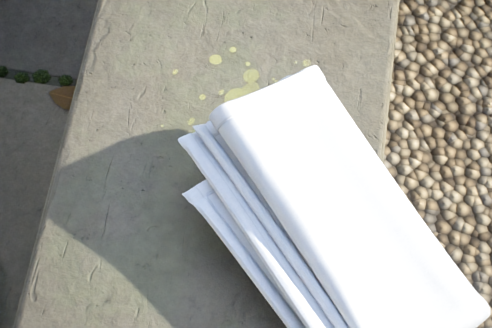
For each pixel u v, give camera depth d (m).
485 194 1.667
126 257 1.051
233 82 1.150
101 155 1.100
